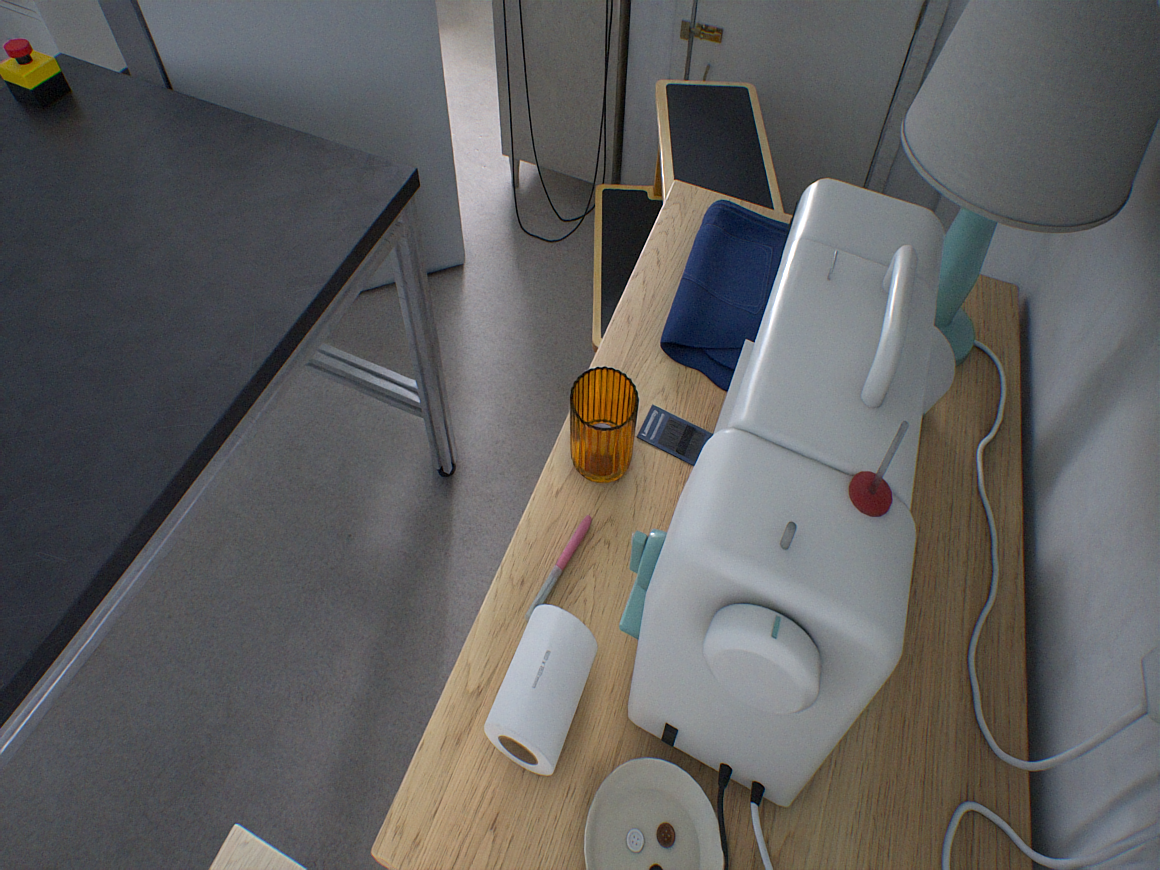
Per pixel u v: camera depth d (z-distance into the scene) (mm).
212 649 1467
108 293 1011
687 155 1474
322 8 1552
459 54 2902
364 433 1791
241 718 1389
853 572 404
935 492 787
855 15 1648
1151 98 622
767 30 1751
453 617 1515
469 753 625
